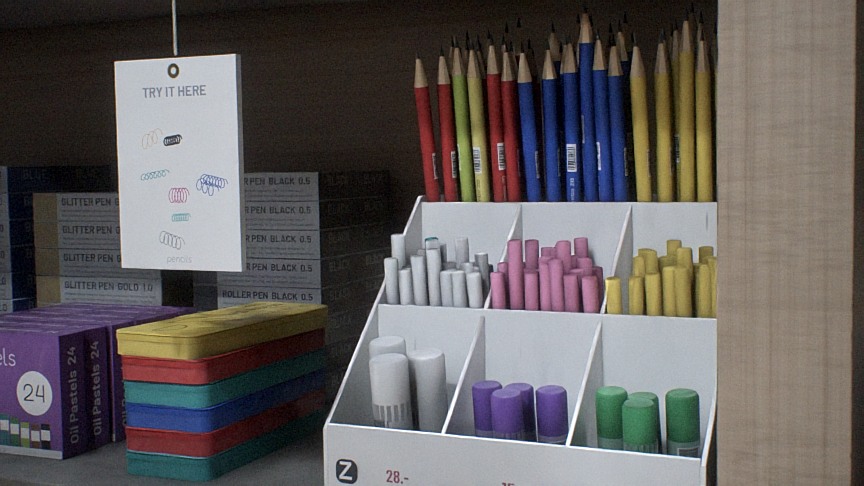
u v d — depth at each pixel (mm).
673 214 773
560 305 743
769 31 602
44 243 1185
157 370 824
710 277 697
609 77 779
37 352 886
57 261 1180
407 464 709
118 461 877
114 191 1219
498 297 759
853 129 588
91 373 913
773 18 600
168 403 825
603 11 1124
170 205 735
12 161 1466
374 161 1244
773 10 600
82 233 1165
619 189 791
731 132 614
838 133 591
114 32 1382
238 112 710
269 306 969
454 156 843
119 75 745
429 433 701
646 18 1107
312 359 952
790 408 611
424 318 778
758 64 605
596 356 715
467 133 835
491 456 684
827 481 606
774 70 602
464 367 734
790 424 612
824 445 605
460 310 766
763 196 609
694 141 769
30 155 1452
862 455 662
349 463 726
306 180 1063
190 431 819
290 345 919
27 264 1237
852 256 593
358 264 1132
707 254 748
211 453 821
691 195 774
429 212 850
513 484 679
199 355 817
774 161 605
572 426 678
